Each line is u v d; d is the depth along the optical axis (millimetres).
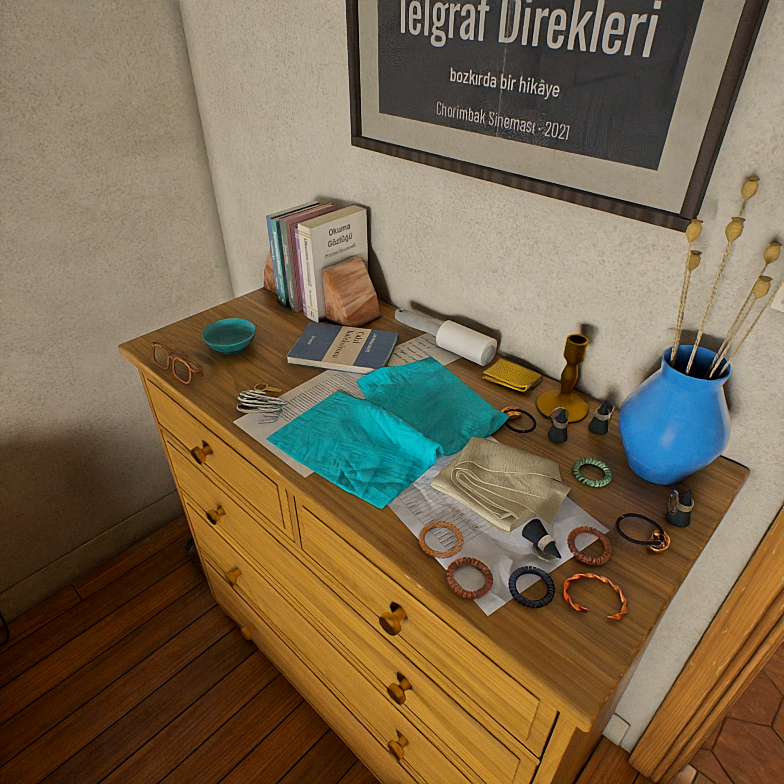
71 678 1476
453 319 1109
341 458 833
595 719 554
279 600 1138
